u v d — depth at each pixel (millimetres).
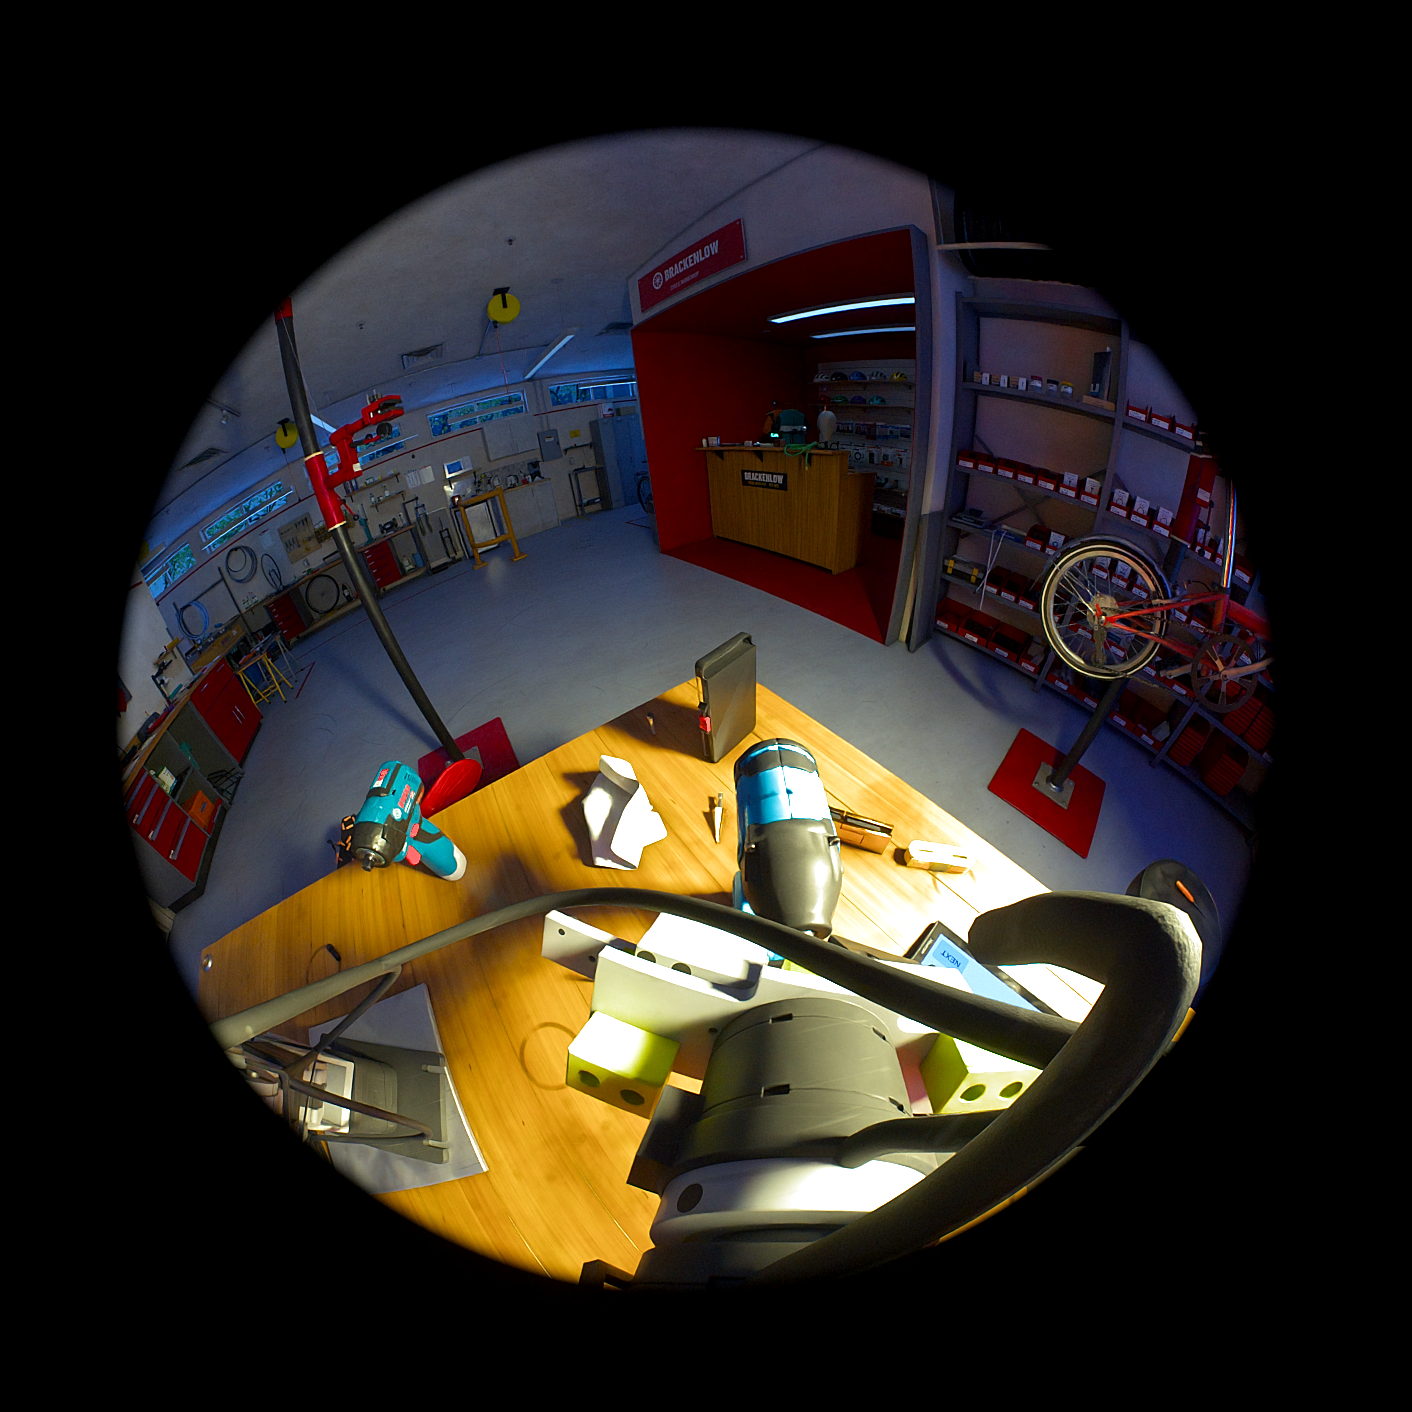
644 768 576
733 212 1282
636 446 6362
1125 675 666
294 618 4009
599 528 5612
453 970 344
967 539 2084
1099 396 810
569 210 1127
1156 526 867
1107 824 1111
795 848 185
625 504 6917
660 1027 95
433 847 396
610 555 4323
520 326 2796
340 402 2516
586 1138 215
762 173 917
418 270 1177
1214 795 874
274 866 1300
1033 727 1629
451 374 3409
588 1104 242
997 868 376
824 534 3112
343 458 807
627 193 1064
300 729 2329
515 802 543
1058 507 1462
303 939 340
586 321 3166
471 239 1103
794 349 3542
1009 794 1350
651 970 99
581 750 618
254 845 1395
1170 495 839
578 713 2085
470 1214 127
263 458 2431
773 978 90
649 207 1255
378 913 393
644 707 687
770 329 2824
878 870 410
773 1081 59
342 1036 244
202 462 1395
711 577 3415
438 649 2995
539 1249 112
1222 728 802
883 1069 60
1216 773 857
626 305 2946
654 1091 75
